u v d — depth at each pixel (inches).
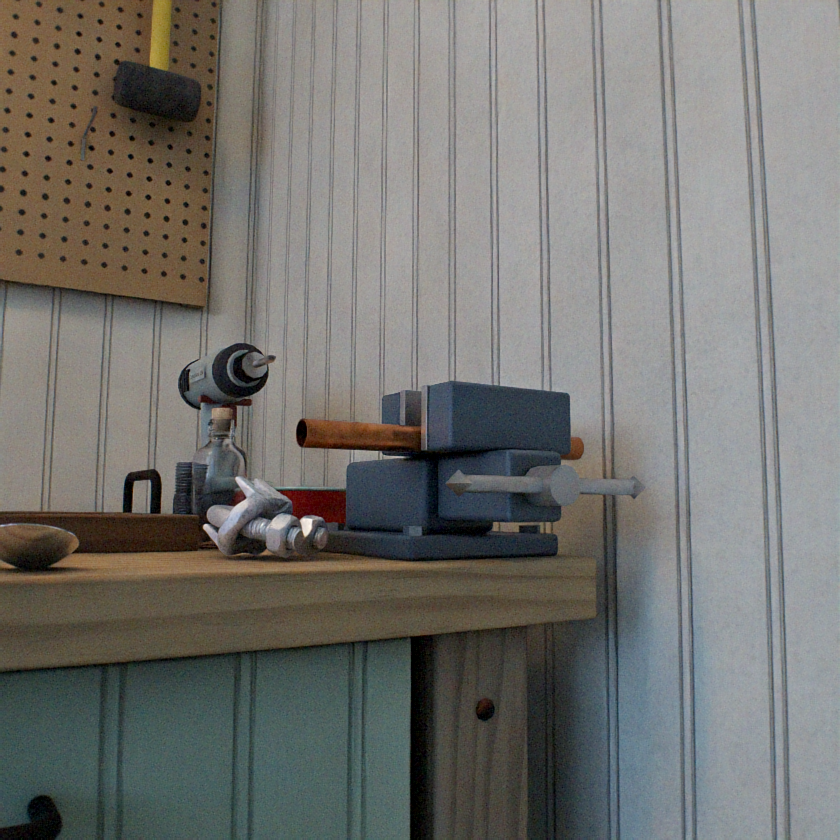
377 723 17.56
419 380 31.10
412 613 17.00
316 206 40.16
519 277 26.39
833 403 17.14
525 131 26.60
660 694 20.50
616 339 22.61
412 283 31.99
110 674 14.74
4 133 39.08
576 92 24.61
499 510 17.63
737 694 18.63
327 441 17.52
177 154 43.72
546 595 18.98
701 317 20.21
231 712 15.87
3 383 38.89
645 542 21.26
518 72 27.10
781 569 17.92
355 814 17.08
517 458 17.62
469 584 17.84
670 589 20.47
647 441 21.43
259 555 19.86
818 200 17.70
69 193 40.51
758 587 18.37
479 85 28.98
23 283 39.77
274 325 43.74
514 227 26.78
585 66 24.34
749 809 18.13
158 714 15.12
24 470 39.05
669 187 21.32
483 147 28.54
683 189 20.92
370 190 35.47
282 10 46.01
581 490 17.67
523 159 26.60
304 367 40.10
